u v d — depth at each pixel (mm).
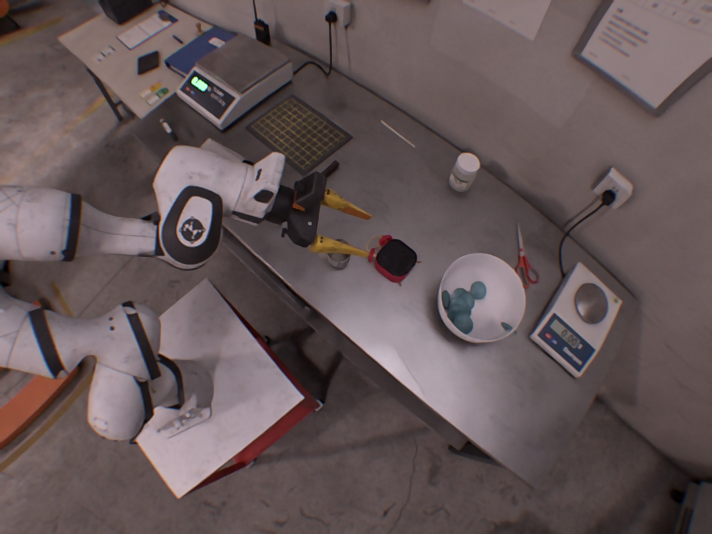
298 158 1211
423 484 1609
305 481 1599
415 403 1567
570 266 1112
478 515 1545
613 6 585
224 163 552
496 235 1140
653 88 637
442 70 1072
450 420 939
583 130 868
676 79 596
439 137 1270
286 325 1873
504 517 1537
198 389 836
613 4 583
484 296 1057
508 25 794
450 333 1025
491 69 945
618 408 1663
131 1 1653
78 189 2129
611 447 1658
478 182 1208
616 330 1037
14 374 1668
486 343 1017
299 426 1697
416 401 1570
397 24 1038
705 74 569
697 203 733
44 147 2266
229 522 1494
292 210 608
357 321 1029
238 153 1217
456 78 1060
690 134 649
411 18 985
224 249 2007
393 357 997
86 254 507
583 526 1506
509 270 984
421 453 1666
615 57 651
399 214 1152
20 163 2209
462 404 955
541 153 1040
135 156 2227
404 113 1351
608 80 701
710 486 1379
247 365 939
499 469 1635
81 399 1654
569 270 1081
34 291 1856
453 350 1008
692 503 1439
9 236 390
